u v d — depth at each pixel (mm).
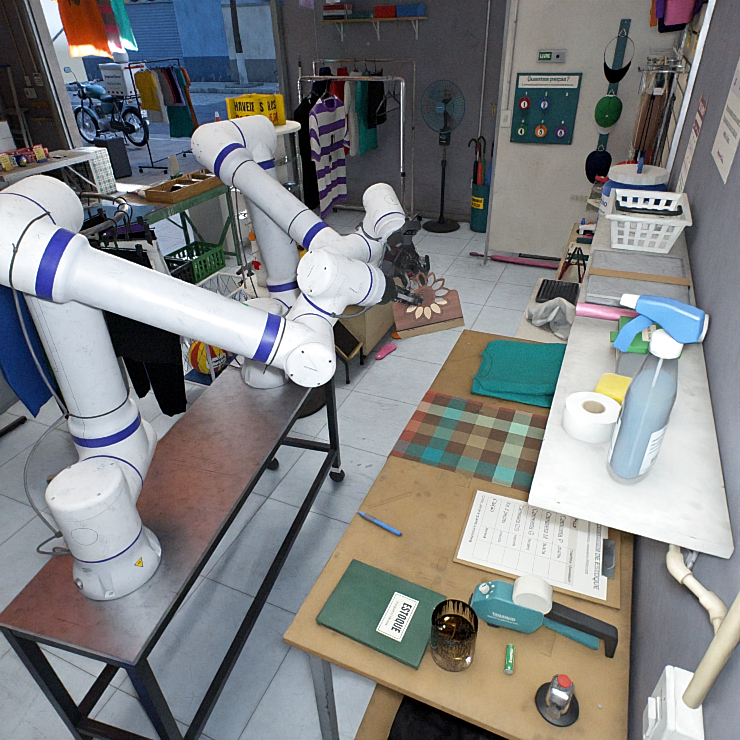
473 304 4021
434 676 952
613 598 1060
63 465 2662
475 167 5112
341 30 5190
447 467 1394
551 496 661
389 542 1200
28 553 2217
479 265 4651
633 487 669
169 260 4455
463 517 1254
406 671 961
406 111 5334
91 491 1150
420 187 5667
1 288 1785
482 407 1603
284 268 1916
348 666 975
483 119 5090
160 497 1518
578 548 1161
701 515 629
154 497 1518
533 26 3658
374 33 5091
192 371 3037
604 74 3634
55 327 1098
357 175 5881
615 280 1162
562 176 4057
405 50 5058
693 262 1217
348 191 6020
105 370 1196
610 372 885
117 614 1217
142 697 1214
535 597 942
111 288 936
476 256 4829
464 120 5161
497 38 4715
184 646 1863
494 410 1590
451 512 1268
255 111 2172
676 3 2073
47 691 1370
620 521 630
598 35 3541
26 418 2965
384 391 3111
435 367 3309
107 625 1196
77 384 1173
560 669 956
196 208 4811
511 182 4226
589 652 980
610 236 1423
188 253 4762
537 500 665
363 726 1453
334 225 5691
